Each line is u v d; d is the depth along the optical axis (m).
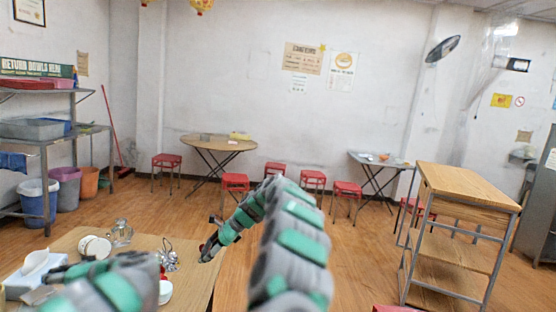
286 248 0.417
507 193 4.383
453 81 3.832
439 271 2.196
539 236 2.901
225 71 3.871
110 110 3.949
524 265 2.967
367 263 2.624
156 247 1.228
